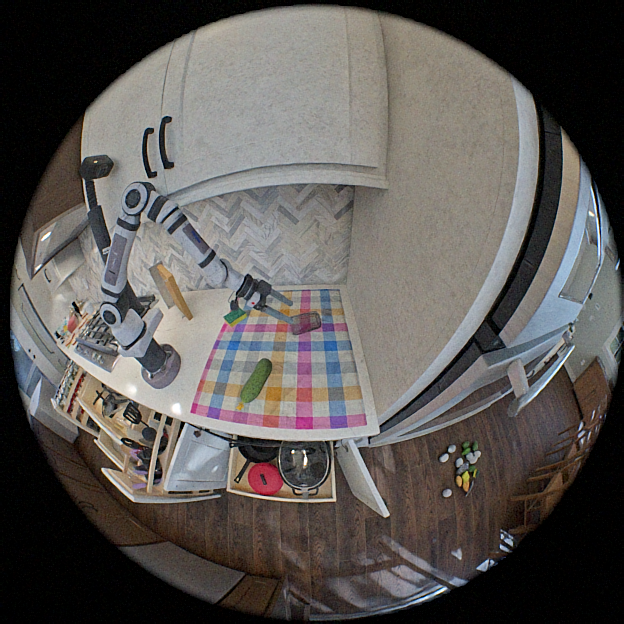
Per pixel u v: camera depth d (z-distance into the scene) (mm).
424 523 419
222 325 621
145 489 188
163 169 202
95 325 508
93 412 325
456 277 151
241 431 346
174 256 660
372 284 450
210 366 481
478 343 159
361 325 571
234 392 425
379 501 317
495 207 77
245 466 689
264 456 782
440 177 136
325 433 354
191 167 222
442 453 826
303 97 155
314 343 563
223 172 247
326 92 146
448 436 918
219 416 366
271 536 450
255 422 367
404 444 954
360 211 503
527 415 716
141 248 588
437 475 701
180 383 422
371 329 467
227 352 527
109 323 233
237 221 597
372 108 163
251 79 105
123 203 146
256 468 675
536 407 709
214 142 201
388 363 347
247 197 537
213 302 730
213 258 351
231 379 455
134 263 634
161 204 210
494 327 133
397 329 310
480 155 66
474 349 159
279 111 176
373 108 163
